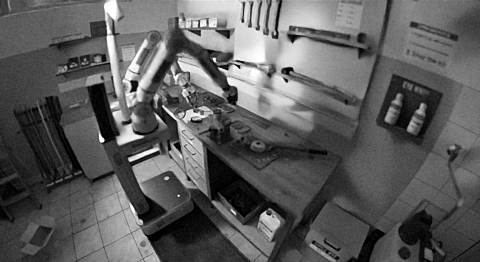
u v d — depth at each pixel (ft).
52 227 2.997
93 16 4.461
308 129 4.210
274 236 3.984
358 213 3.775
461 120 1.788
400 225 2.429
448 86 1.854
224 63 5.123
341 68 3.096
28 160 4.051
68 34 4.050
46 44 3.570
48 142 4.640
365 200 3.561
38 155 4.077
